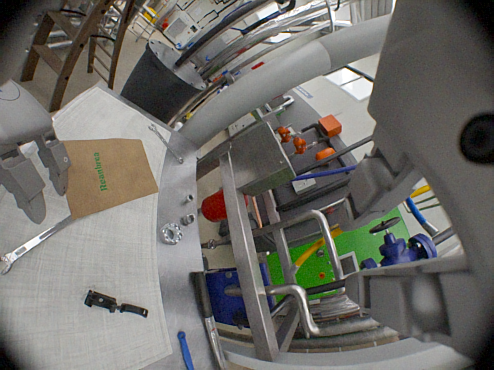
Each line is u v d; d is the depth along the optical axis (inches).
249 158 17.09
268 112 106.98
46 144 1.99
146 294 6.17
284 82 15.84
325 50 11.13
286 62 13.65
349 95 87.24
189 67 19.05
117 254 5.94
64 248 3.11
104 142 7.27
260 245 60.28
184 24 92.03
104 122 7.49
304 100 116.01
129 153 9.51
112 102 8.39
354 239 48.01
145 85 13.39
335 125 81.89
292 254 63.03
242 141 18.90
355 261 43.91
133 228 7.87
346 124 84.99
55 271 2.23
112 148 7.89
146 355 3.36
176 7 75.68
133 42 47.78
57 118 3.61
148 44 9.61
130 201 8.44
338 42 9.82
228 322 15.45
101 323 2.82
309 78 15.54
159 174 12.20
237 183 16.79
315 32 128.35
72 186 4.47
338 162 82.82
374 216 2.20
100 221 5.76
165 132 14.91
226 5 88.69
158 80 13.40
